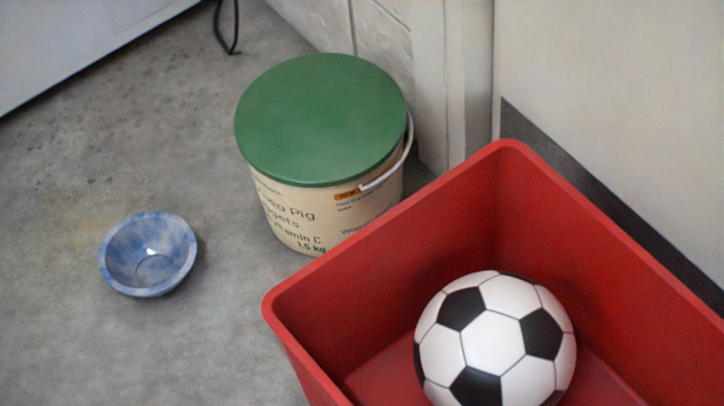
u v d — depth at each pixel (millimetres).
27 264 1494
